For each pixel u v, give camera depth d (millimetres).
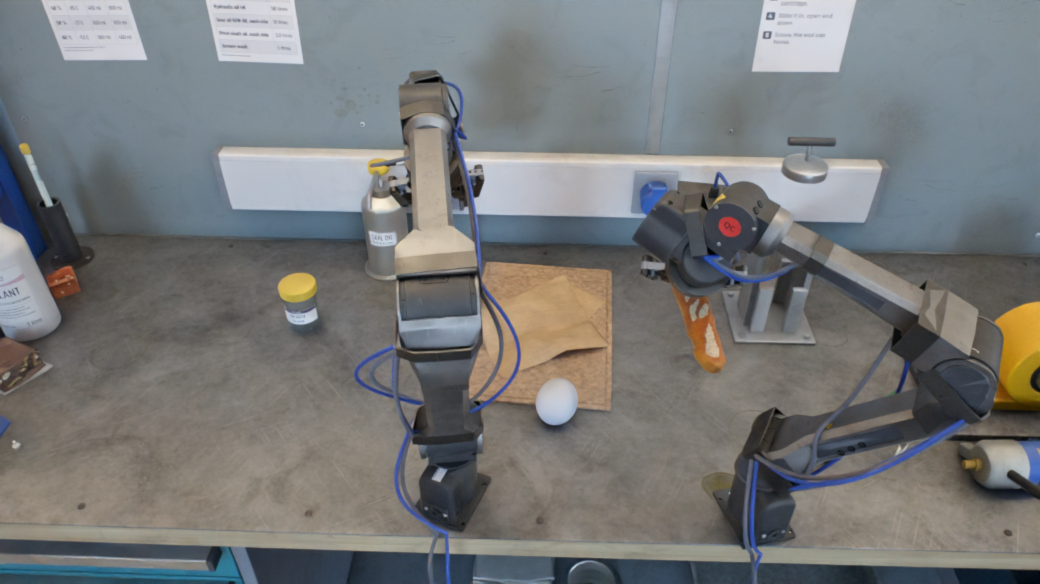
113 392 1235
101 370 1274
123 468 1116
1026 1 1243
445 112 896
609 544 1030
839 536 1034
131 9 1295
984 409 758
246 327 1361
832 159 1423
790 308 1316
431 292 760
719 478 1109
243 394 1233
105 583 1174
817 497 1084
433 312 759
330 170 1435
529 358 1282
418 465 1124
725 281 913
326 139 1435
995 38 1282
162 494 1081
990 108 1358
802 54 1308
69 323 1366
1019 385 1152
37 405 1211
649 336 1349
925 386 774
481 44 1315
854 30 1281
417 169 845
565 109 1384
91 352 1308
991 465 1062
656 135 1409
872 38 1288
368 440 1161
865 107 1364
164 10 1294
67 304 1408
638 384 1257
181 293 1435
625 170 1417
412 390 1243
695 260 865
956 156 1418
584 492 1089
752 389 1249
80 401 1219
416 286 762
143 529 1042
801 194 1436
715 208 801
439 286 763
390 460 1131
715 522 1051
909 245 1541
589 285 1455
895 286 776
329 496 1080
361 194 1465
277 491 1086
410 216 1534
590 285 1455
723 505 1067
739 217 794
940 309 767
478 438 985
